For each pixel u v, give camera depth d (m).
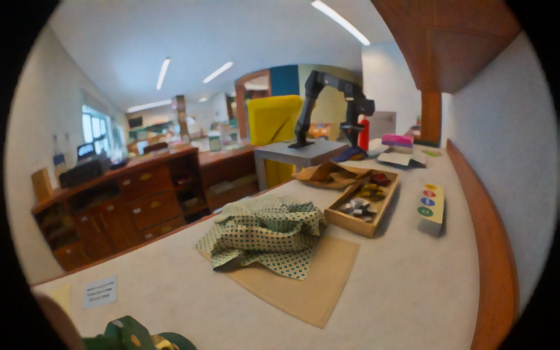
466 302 0.082
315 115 5.942
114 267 0.187
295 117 2.079
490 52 0.082
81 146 0.729
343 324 0.136
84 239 0.642
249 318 0.155
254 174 2.041
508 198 0.095
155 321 0.122
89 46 0.844
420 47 0.221
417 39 0.192
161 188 1.173
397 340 0.092
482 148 0.236
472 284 0.099
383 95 3.378
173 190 1.266
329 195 0.443
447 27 0.108
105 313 0.089
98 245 0.747
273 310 0.167
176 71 3.900
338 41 3.180
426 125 1.231
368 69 3.398
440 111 1.079
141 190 1.048
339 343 0.113
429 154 0.704
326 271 0.219
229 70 5.188
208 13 1.649
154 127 8.935
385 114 1.808
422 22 0.130
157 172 1.131
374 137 1.935
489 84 0.149
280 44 3.412
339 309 0.157
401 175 0.511
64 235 0.520
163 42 2.045
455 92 0.525
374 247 0.248
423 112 1.216
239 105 7.699
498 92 0.116
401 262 0.202
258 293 0.191
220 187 1.654
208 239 0.302
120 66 2.084
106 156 0.970
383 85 3.287
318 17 2.125
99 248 0.751
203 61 3.740
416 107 2.886
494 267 0.070
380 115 1.828
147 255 0.242
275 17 2.117
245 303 0.177
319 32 2.754
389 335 0.103
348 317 0.143
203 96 9.209
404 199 0.370
